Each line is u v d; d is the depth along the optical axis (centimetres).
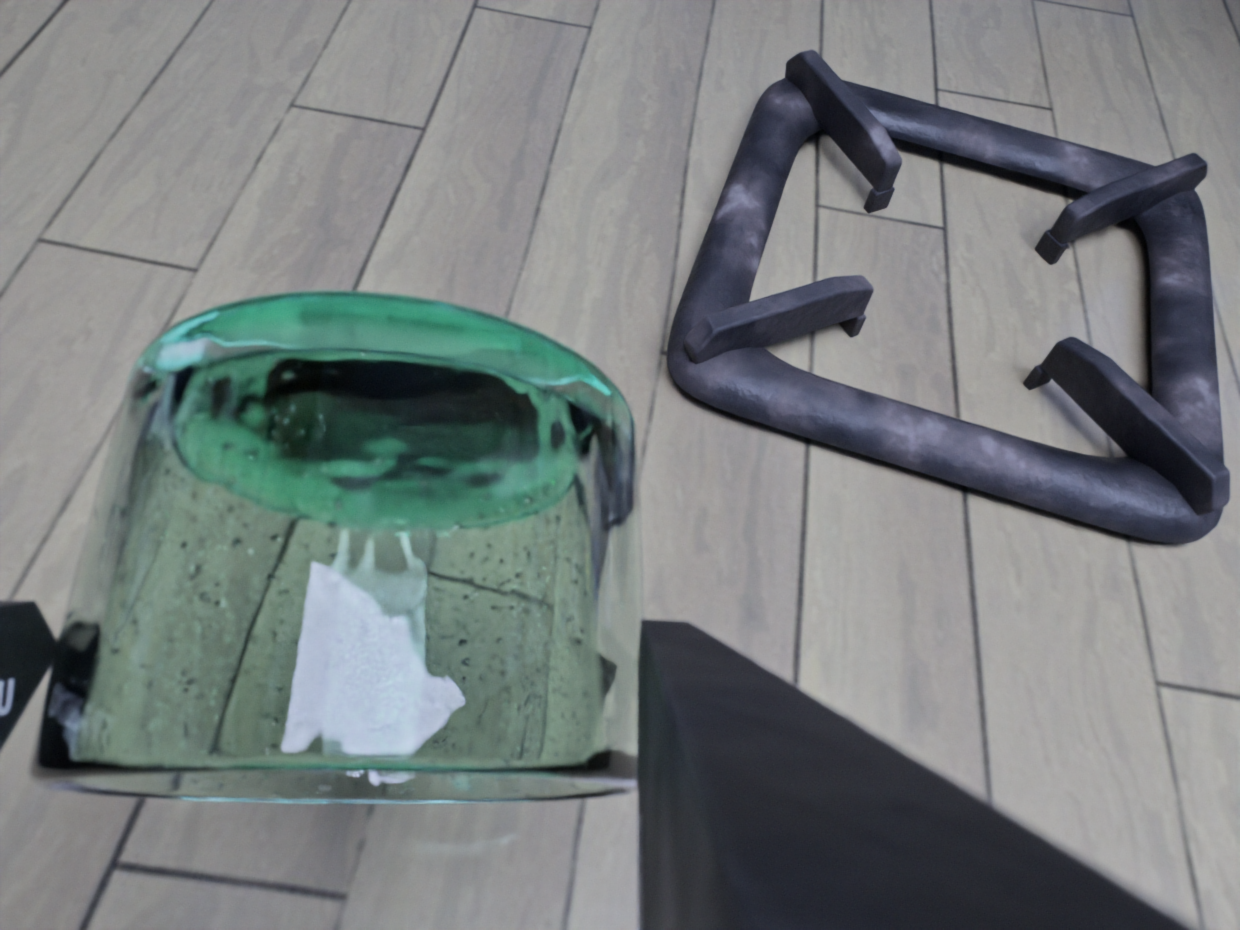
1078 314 35.8
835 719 7.3
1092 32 47.1
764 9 45.0
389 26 41.0
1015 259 37.2
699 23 43.8
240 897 21.9
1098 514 29.4
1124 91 44.5
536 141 37.9
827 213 37.5
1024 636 28.0
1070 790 25.5
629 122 39.2
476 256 34.0
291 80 38.2
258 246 33.1
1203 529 29.5
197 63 38.1
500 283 33.4
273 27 40.0
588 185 36.8
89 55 37.6
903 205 38.2
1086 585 29.2
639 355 32.3
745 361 30.4
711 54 42.5
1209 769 26.3
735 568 28.1
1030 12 47.5
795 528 29.1
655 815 8.6
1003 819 5.1
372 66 39.3
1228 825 25.5
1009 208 38.9
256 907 21.8
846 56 43.6
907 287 35.6
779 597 27.8
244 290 31.9
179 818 22.7
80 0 39.5
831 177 38.7
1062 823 25.0
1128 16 48.3
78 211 33.0
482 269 33.7
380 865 22.6
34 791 22.7
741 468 30.2
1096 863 24.5
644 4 44.1
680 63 41.9
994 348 34.4
